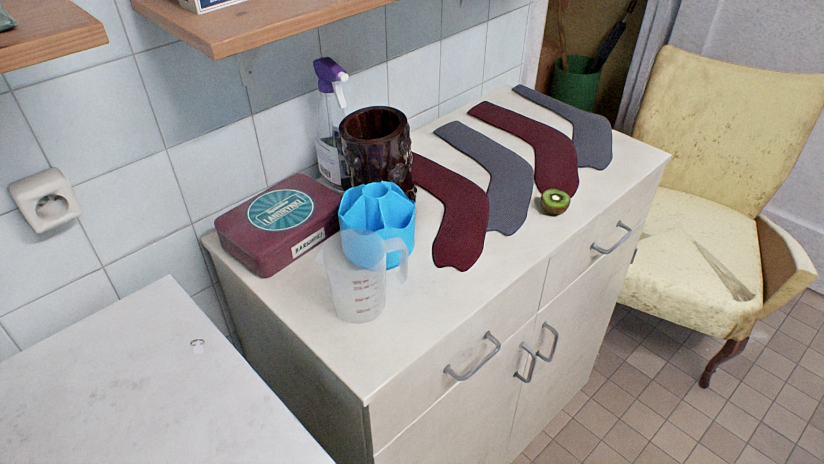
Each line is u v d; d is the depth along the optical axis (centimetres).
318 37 96.2
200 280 104.1
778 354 186.8
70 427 74.3
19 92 69.2
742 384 178.1
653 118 179.1
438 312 83.9
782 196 200.3
